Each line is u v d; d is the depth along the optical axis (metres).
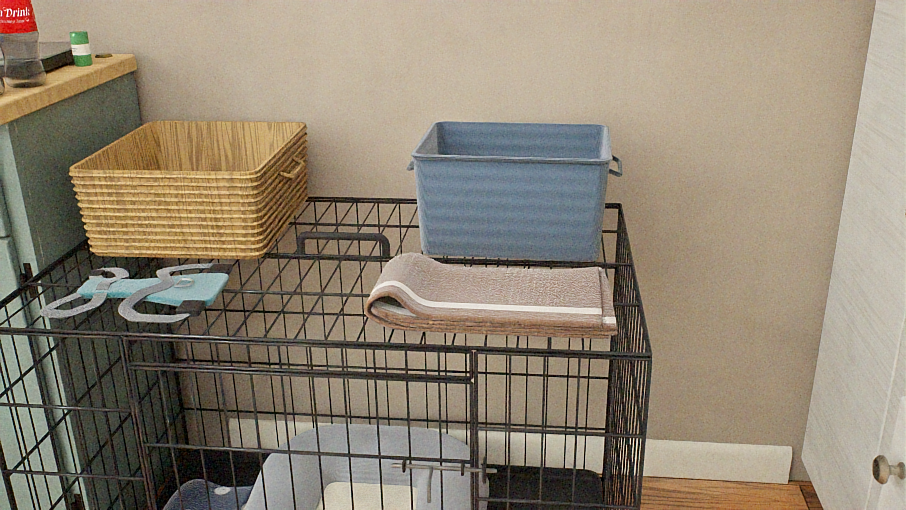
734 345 1.756
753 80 1.556
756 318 1.729
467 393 1.868
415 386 1.876
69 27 1.659
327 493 1.687
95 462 1.556
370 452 1.714
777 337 1.739
